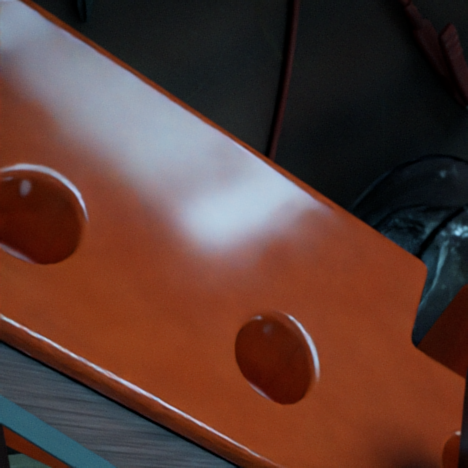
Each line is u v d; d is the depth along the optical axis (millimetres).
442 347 176
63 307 83
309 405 96
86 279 87
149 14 306
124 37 305
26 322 79
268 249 104
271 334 101
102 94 99
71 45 99
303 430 93
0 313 78
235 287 99
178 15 312
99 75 100
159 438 81
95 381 81
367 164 386
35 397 73
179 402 84
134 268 92
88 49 100
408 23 366
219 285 97
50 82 96
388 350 108
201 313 94
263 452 87
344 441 96
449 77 383
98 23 298
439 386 110
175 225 98
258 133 350
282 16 334
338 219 111
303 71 349
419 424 105
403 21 364
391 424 102
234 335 95
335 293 107
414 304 113
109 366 82
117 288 89
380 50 364
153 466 75
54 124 94
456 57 366
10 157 90
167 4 308
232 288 98
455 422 109
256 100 343
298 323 101
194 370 88
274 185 108
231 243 101
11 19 96
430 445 104
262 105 346
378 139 384
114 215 94
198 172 102
